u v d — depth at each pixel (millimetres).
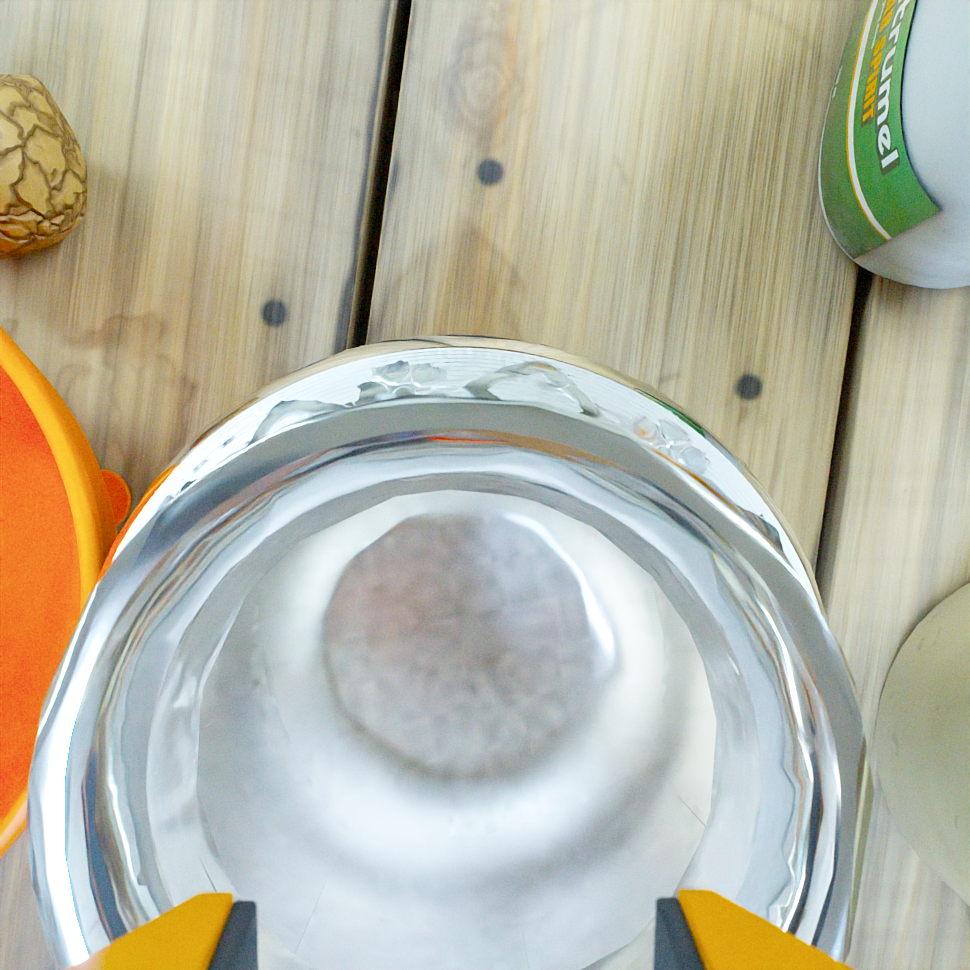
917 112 170
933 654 205
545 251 220
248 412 142
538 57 219
